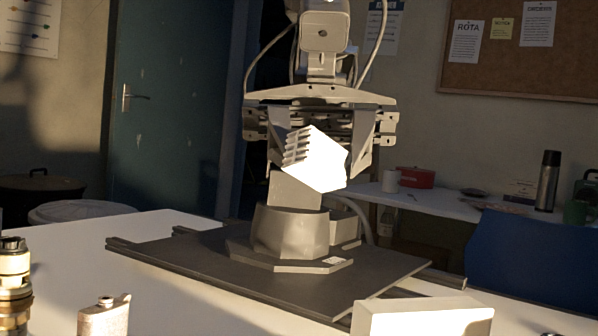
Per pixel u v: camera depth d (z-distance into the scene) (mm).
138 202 3073
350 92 509
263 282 720
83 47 2926
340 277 781
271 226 819
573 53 2370
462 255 2687
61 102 2866
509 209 2097
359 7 2960
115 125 2872
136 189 3047
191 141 3329
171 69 3119
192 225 1116
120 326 457
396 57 2848
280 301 660
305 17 479
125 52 2853
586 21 2334
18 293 486
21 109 2683
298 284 728
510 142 2546
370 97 511
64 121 2898
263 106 496
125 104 2896
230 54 3542
